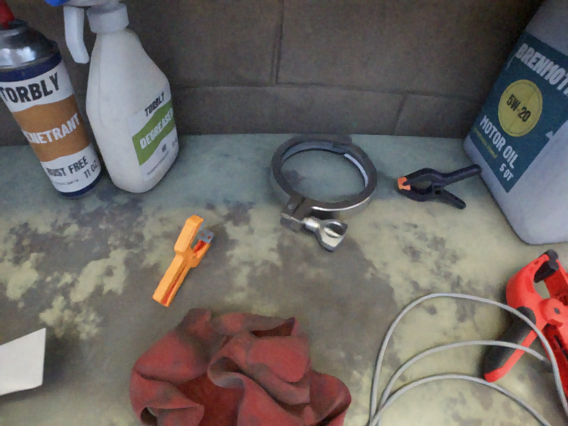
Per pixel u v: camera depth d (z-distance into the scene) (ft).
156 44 1.161
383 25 1.222
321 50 1.289
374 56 1.333
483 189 1.413
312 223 1.106
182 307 0.915
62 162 0.991
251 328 0.793
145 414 0.673
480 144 1.445
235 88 1.380
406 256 1.119
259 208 1.199
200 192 1.221
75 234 1.028
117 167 1.073
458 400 0.789
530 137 1.128
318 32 1.224
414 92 1.513
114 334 0.826
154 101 1.017
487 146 1.394
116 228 1.069
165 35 1.140
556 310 0.854
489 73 1.442
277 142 1.465
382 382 0.821
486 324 0.957
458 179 1.177
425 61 1.370
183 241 0.885
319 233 1.087
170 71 1.264
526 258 1.159
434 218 1.255
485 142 1.407
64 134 0.936
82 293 0.891
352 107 1.537
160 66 1.238
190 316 0.848
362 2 1.139
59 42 1.064
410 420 0.751
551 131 1.028
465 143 1.582
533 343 0.915
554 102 1.009
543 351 0.898
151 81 0.981
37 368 0.636
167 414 0.600
